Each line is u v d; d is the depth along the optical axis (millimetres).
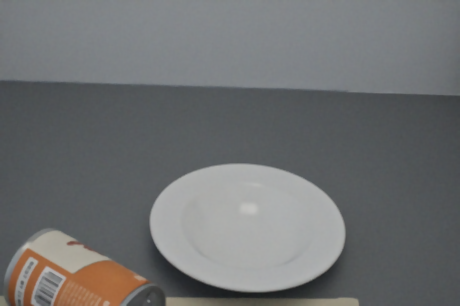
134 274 773
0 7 1071
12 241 898
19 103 1087
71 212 938
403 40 1120
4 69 1116
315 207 909
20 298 778
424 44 1125
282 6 1087
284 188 930
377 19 1103
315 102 1131
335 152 1050
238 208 931
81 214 936
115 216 937
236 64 1128
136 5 1078
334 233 877
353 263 905
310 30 1107
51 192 961
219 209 925
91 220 930
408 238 940
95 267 767
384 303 864
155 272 877
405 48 1127
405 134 1088
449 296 877
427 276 897
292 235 904
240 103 1118
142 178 990
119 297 744
